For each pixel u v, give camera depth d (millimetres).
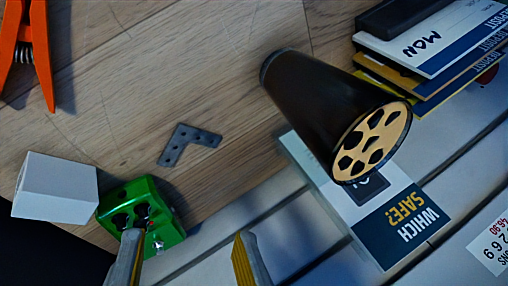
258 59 303
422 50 280
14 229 282
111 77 241
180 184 361
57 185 233
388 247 283
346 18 325
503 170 347
